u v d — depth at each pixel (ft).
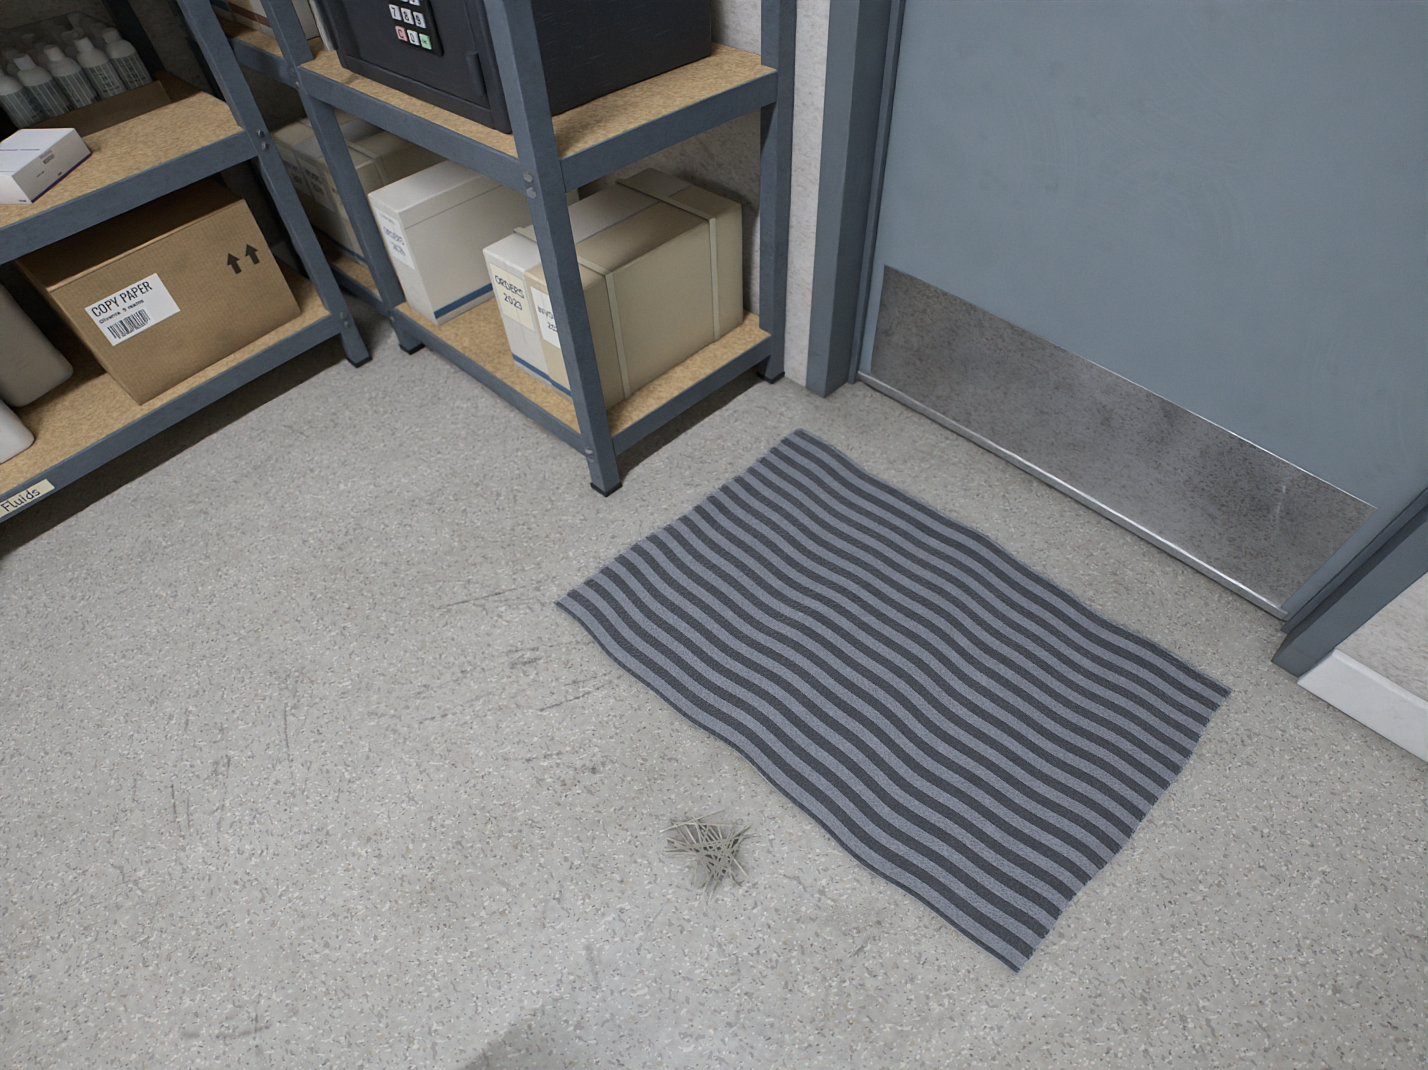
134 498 4.573
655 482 4.515
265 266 4.486
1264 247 2.822
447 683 3.791
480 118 3.100
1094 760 3.443
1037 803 3.341
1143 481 3.928
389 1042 2.849
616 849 3.303
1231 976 2.893
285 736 3.632
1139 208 3.066
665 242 3.862
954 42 3.124
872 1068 2.769
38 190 3.496
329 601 4.089
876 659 3.792
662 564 4.153
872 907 3.129
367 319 5.527
